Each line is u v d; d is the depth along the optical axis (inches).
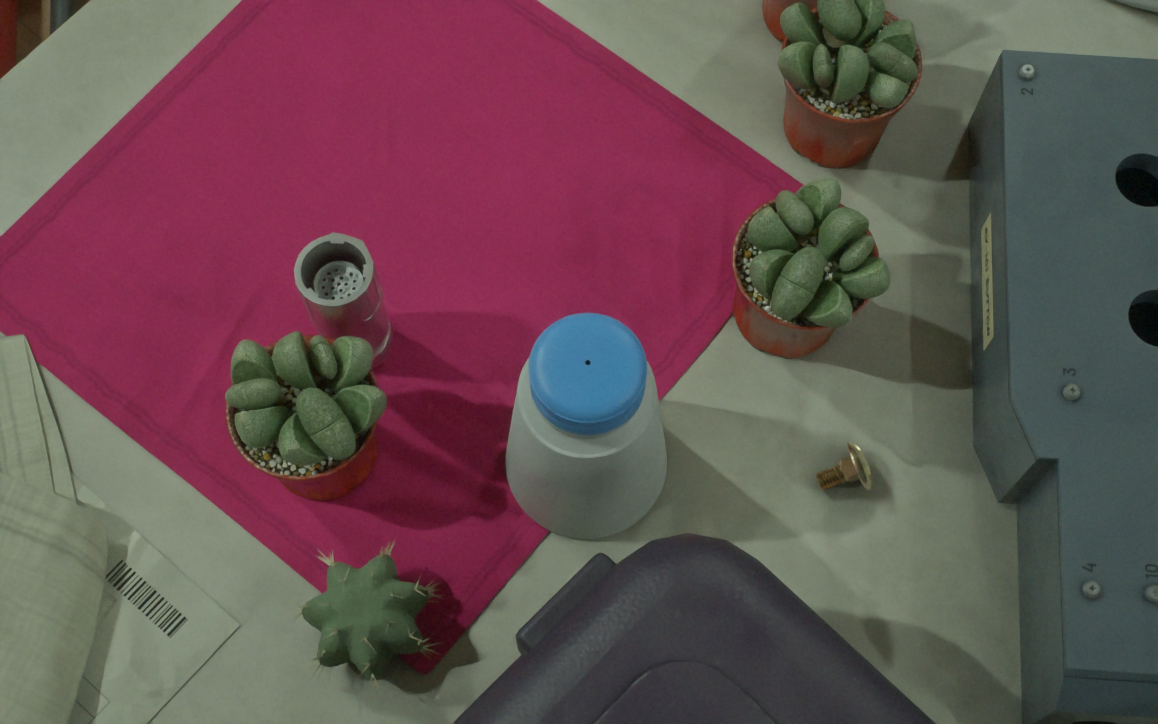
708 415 24.60
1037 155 23.64
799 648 19.08
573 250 25.56
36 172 26.05
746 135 26.36
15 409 24.43
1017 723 22.94
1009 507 24.09
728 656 19.02
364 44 26.91
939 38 27.04
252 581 23.63
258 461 22.34
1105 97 24.00
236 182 25.97
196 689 23.06
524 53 26.86
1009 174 23.53
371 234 25.63
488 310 25.18
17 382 24.60
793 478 24.24
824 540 23.90
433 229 25.68
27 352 24.83
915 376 24.84
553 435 20.95
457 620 23.40
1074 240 23.15
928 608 23.53
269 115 26.41
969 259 25.57
